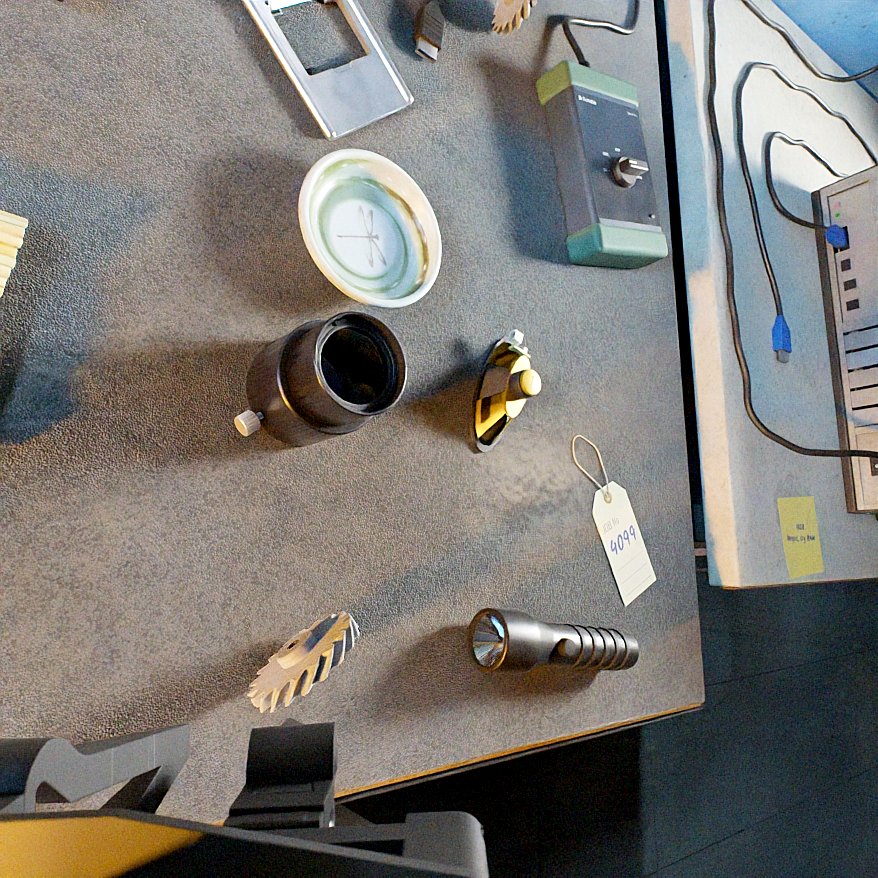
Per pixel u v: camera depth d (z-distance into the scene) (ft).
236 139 1.222
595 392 1.739
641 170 1.731
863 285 2.430
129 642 0.995
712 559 1.971
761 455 2.082
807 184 2.607
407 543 1.319
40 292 0.992
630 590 1.703
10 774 0.481
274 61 1.296
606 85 1.774
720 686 6.325
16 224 0.950
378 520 1.286
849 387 2.422
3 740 0.507
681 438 1.946
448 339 1.461
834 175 2.779
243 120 1.237
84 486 0.989
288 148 1.286
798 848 6.727
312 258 1.283
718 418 2.000
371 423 1.309
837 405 2.449
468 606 1.387
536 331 1.636
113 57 1.108
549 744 1.522
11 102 1.006
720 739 6.202
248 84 1.254
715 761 6.107
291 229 1.264
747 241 2.234
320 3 1.384
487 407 1.451
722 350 2.032
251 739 0.496
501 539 1.469
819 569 2.196
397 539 1.306
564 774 4.972
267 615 1.128
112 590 0.992
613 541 1.691
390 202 1.375
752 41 2.492
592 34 1.973
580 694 1.546
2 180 0.983
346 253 1.298
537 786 4.805
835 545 2.299
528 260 1.657
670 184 4.060
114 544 1.002
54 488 0.966
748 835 6.250
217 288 1.159
